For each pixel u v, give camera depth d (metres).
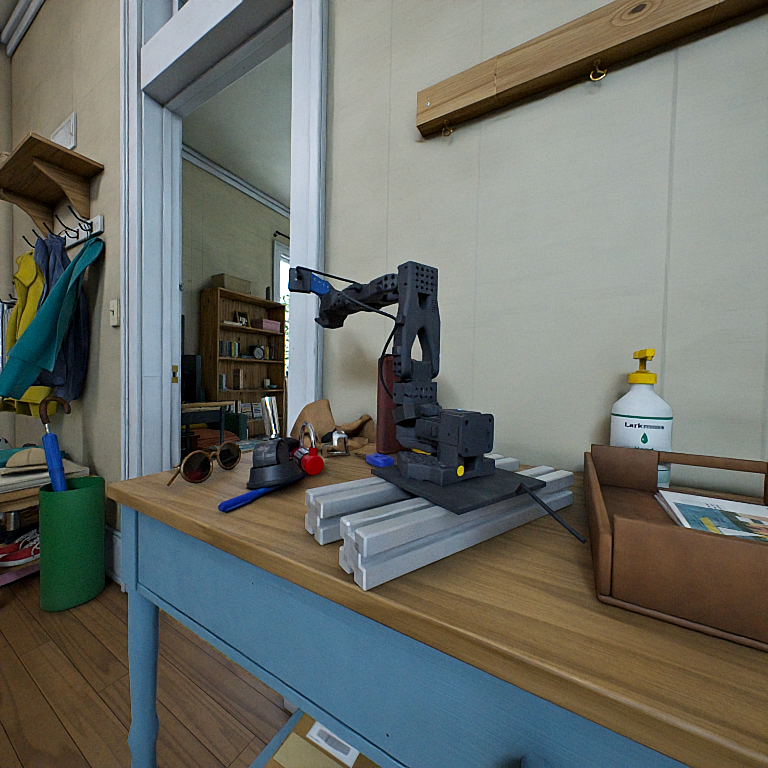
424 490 0.309
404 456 0.370
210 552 0.351
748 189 0.464
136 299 1.335
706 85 0.484
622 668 0.173
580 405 0.570
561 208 0.581
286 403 4.135
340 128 0.825
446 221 0.688
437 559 0.270
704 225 0.487
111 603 1.333
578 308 0.570
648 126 0.519
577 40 0.535
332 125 0.838
